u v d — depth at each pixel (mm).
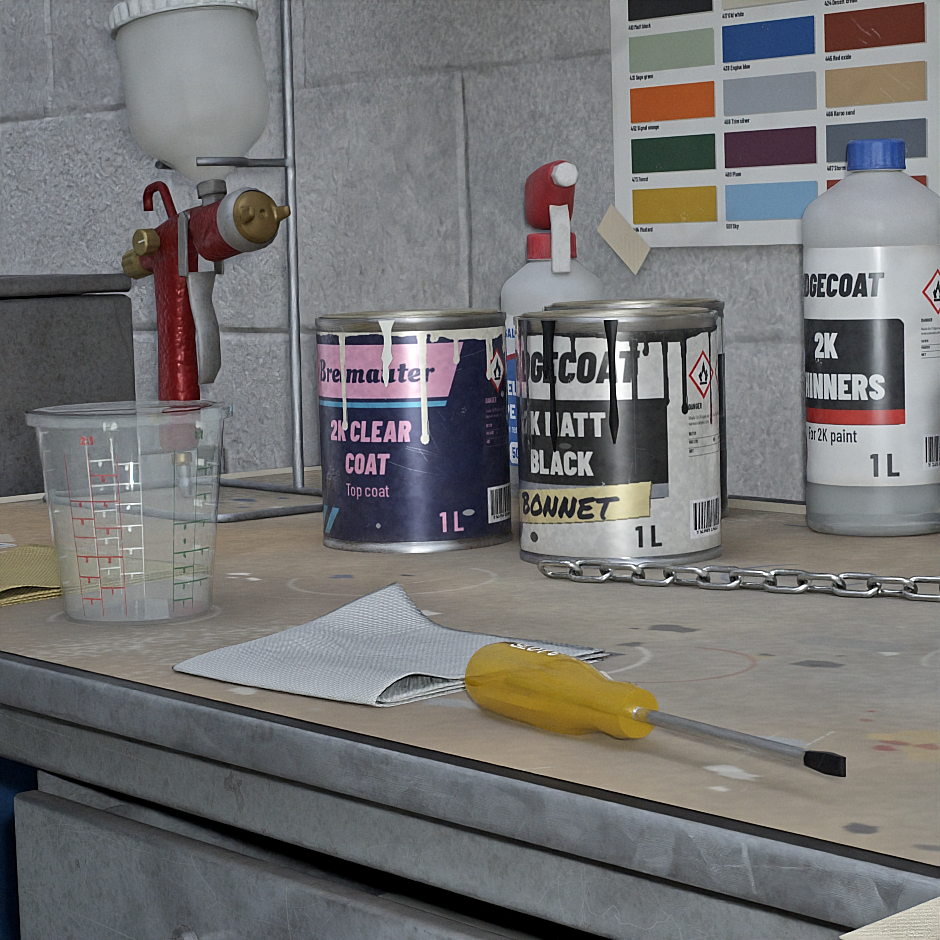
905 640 1008
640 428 1242
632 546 1247
